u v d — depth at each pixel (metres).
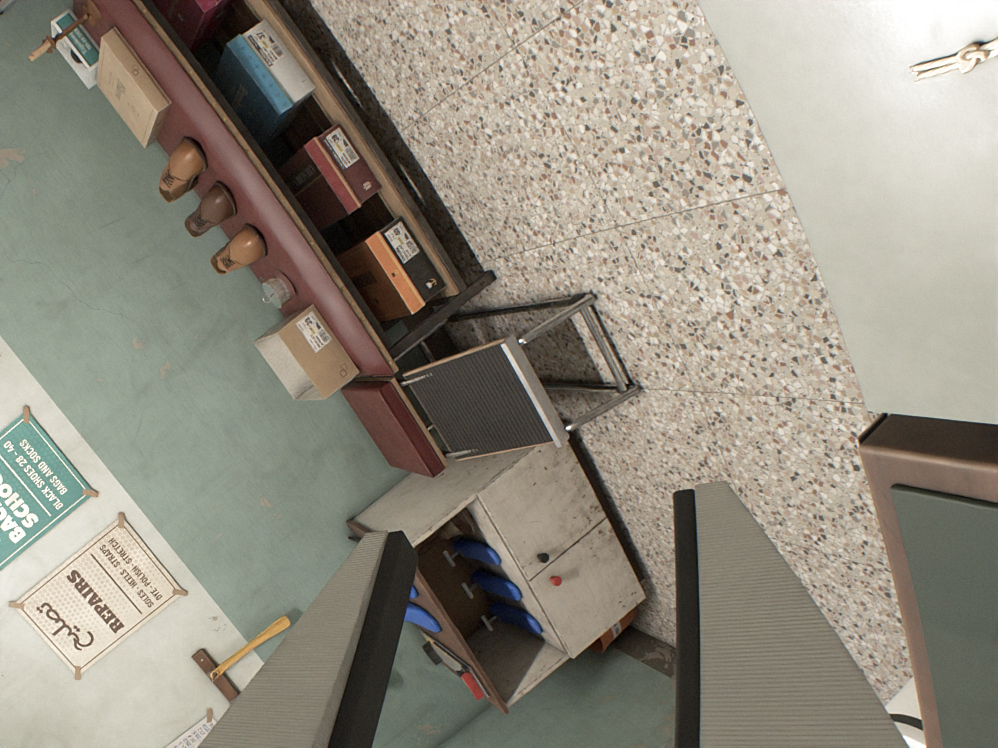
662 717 2.030
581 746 2.166
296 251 1.676
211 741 0.074
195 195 2.007
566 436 1.622
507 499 1.912
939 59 0.145
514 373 1.597
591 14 0.957
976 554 0.226
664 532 1.833
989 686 0.253
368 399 1.994
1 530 2.197
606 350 1.509
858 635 1.328
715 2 0.190
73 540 2.238
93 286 2.043
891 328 0.212
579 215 1.329
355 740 0.068
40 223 1.977
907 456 0.239
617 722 2.138
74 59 1.784
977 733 0.273
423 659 2.506
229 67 1.646
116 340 2.093
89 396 2.127
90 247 2.012
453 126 1.469
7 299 2.023
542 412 1.588
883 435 0.254
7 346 2.059
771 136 0.208
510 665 2.228
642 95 0.991
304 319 1.771
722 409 1.328
